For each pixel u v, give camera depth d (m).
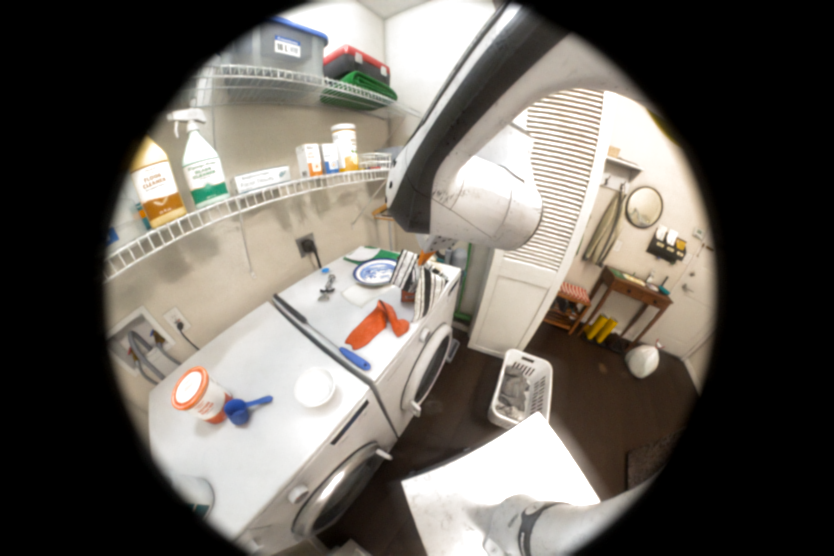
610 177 0.934
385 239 1.540
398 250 1.713
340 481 0.370
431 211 0.149
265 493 0.194
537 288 1.017
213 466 0.199
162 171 0.165
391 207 0.161
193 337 0.496
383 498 0.717
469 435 1.022
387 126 1.063
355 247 1.269
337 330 0.582
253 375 0.421
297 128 0.611
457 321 1.799
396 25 0.538
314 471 0.301
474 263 1.364
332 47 0.472
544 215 0.778
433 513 0.226
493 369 1.432
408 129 1.023
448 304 0.895
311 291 0.768
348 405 0.384
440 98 0.081
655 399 0.799
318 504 0.299
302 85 0.406
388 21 0.526
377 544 0.492
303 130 0.640
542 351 1.520
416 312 0.574
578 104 0.402
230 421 0.299
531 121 0.565
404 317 0.629
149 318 0.320
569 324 1.669
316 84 0.385
